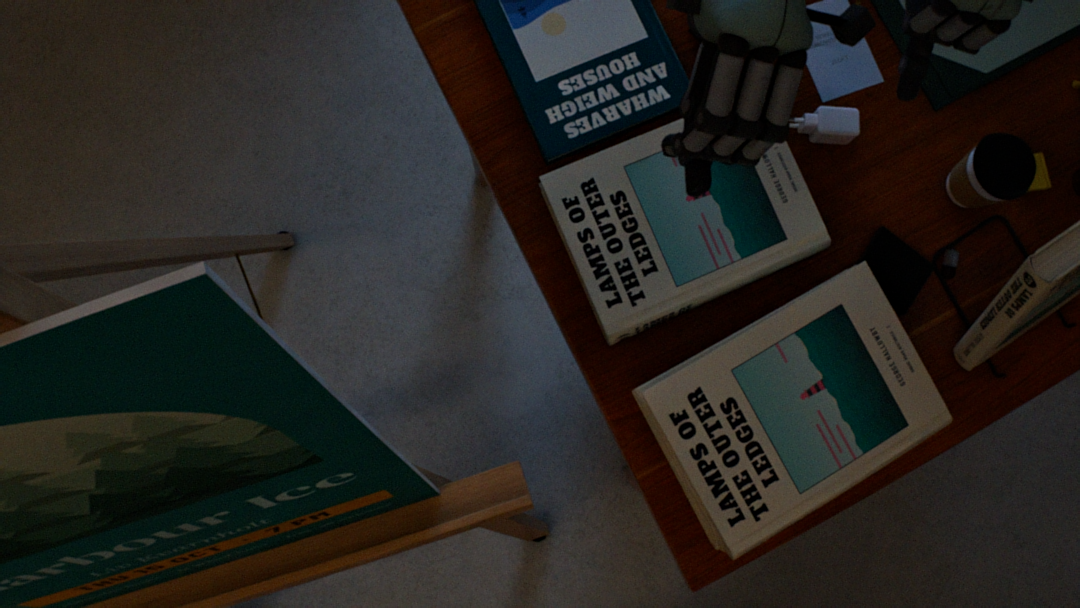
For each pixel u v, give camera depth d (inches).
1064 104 39.62
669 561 65.94
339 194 68.69
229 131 69.15
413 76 69.82
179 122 69.19
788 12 23.36
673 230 36.32
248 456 23.20
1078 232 29.63
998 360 38.21
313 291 67.83
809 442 33.17
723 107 24.25
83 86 69.44
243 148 69.01
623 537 66.10
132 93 69.42
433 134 69.31
